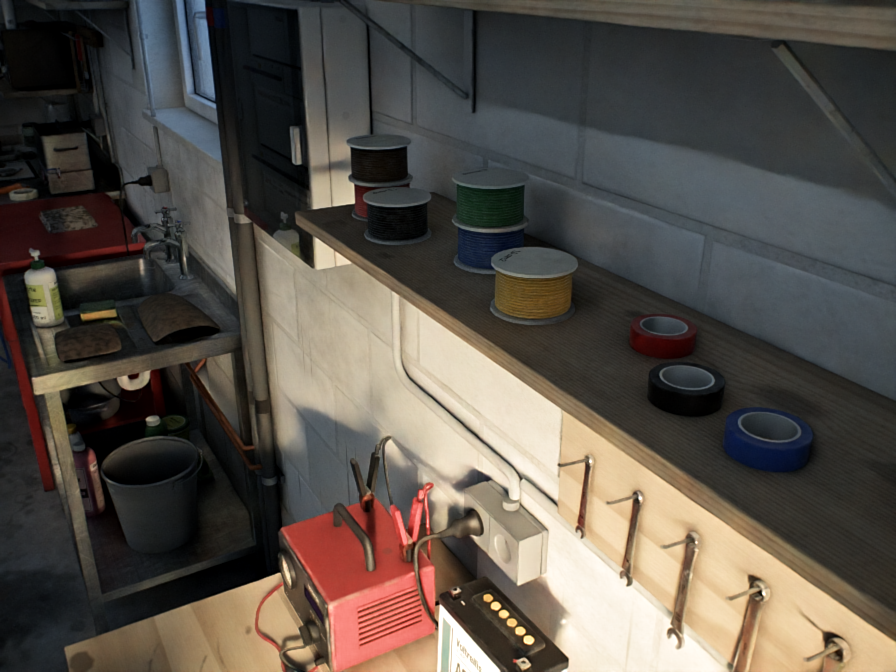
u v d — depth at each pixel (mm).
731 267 795
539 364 730
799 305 737
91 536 2633
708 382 671
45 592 2694
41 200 3559
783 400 670
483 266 940
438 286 902
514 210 916
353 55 1349
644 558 952
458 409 1349
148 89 2793
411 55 1061
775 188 733
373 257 989
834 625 735
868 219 662
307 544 1275
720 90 763
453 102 1171
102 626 2431
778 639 797
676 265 857
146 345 2265
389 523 1322
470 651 1094
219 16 1866
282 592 1376
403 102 1298
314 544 1275
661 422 639
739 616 836
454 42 1138
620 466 956
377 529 1308
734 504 544
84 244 3016
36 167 4140
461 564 1439
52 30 3752
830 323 713
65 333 2264
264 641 1278
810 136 692
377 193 1059
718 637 870
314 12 1294
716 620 867
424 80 1228
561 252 848
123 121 3450
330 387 1873
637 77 851
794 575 763
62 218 3222
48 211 3308
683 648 973
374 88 1375
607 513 996
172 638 1284
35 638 2513
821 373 714
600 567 1089
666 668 1008
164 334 2275
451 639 1134
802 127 697
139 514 2476
